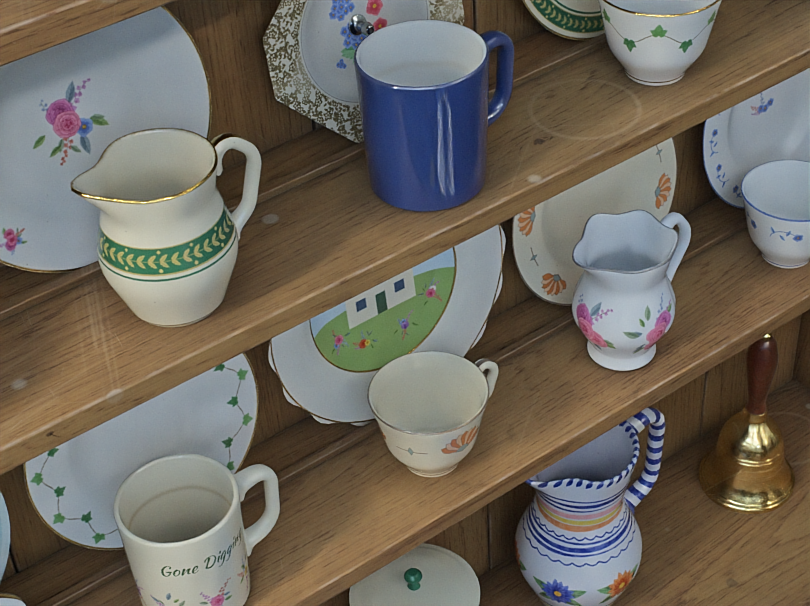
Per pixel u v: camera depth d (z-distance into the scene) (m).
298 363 1.078
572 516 1.290
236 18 0.928
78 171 0.894
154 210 0.798
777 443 1.450
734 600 1.390
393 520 1.071
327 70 0.971
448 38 0.933
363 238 0.916
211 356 0.851
